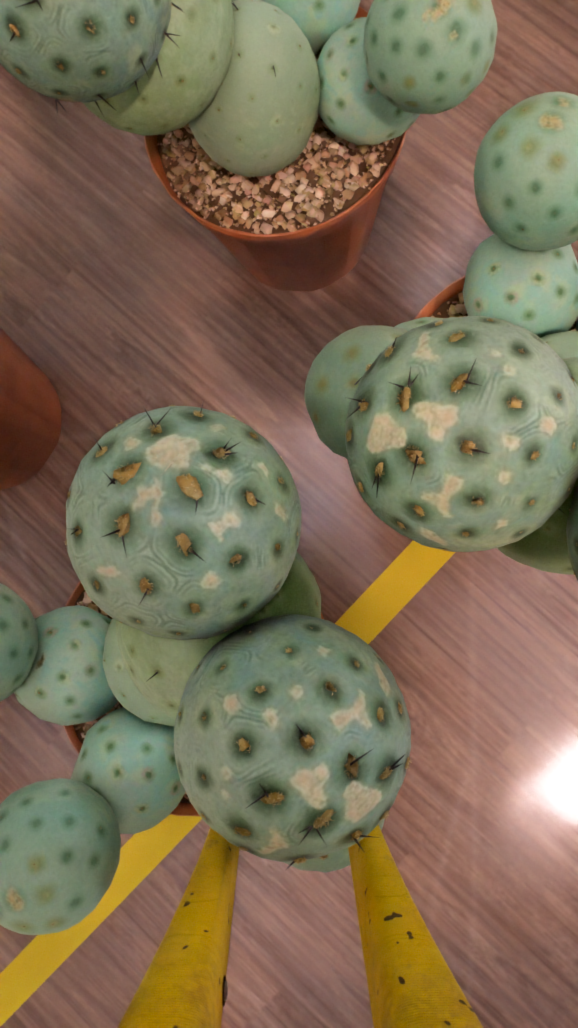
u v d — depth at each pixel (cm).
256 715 9.6
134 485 9.6
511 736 25.9
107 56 12.0
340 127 19.3
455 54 15.6
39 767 27.9
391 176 28.2
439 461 9.6
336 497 27.4
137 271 29.2
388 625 26.7
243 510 9.9
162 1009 7.8
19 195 30.2
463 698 26.2
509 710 26.0
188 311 28.8
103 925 27.1
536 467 9.7
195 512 9.6
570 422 9.9
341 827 9.6
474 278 17.5
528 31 28.0
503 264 16.8
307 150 21.1
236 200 21.5
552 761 25.6
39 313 29.6
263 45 17.0
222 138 18.7
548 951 25.1
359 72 18.0
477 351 9.7
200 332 28.6
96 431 28.8
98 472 10.0
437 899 25.7
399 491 10.1
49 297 29.6
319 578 27.2
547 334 16.9
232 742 9.6
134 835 27.2
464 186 27.8
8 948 27.5
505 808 25.7
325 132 21.0
